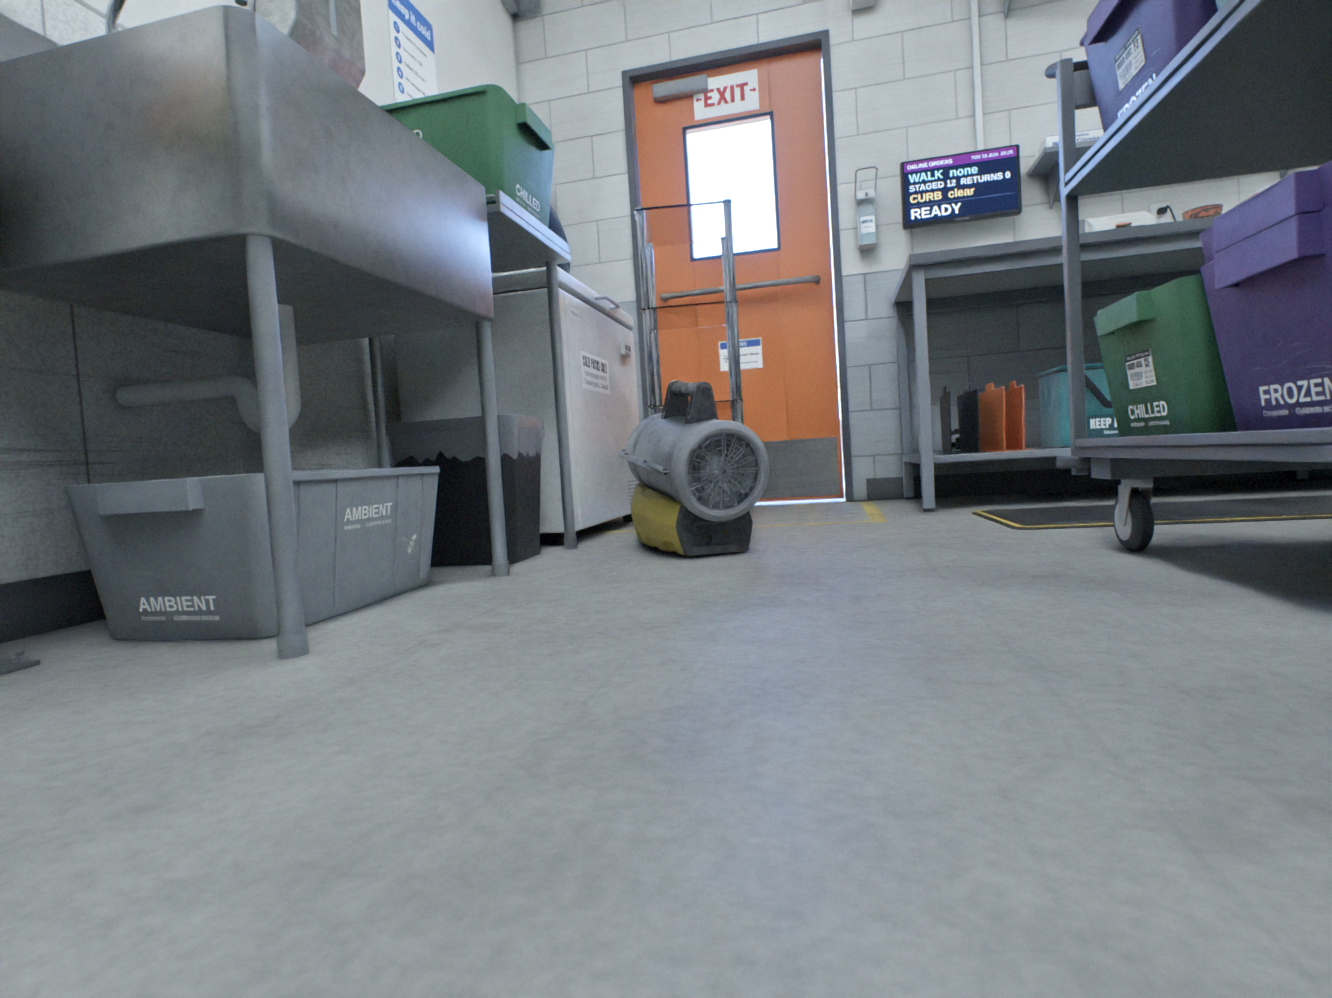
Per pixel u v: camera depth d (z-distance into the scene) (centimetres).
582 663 87.3
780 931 36.1
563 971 34.2
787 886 39.8
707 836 45.6
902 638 89.5
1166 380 120.4
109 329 144.2
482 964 35.1
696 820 47.7
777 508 312.5
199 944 38.0
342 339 172.5
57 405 133.7
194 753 65.5
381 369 220.9
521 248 191.4
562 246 201.0
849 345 323.0
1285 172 277.1
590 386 237.5
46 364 132.2
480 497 182.6
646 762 57.4
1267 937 33.5
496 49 330.7
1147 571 122.0
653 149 344.8
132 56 98.0
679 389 187.3
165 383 142.5
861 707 66.6
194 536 111.5
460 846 46.3
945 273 248.1
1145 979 31.4
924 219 301.8
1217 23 92.8
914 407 317.9
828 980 32.6
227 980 35.1
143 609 116.0
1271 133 123.6
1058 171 287.1
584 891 40.5
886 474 322.4
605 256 347.7
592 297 243.4
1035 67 298.9
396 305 141.7
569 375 219.2
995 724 60.6
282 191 99.2
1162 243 232.1
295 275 117.0
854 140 317.5
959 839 43.4
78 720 77.4
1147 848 41.3
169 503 108.2
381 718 71.9
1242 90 107.0
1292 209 81.8
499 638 103.0
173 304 130.3
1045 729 58.9
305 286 123.9
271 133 97.8
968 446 276.5
